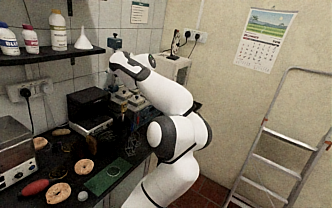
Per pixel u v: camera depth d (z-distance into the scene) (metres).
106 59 1.343
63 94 1.149
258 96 1.558
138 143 1.136
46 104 1.074
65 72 1.105
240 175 1.541
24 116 0.991
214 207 1.794
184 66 1.631
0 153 0.714
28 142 0.778
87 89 1.185
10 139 0.722
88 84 1.287
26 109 0.986
